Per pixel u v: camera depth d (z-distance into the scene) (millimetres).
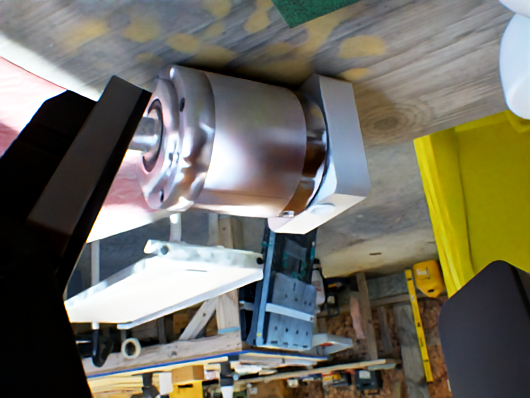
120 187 589
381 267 5806
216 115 356
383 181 3461
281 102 390
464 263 1815
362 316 5851
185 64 399
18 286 53
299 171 389
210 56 393
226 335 2977
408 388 5880
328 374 5923
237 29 368
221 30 368
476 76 459
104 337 2043
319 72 427
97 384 3652
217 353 2969
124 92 84
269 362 3287
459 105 503
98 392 3944
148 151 381
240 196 382
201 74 373
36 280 54
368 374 5862
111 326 7389
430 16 378
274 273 2958
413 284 6079
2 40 353
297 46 393
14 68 377
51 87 403
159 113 377
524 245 1799
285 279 3090
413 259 5618
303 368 6528
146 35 364
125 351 3171
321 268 5063
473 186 1909
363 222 4231
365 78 443
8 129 453
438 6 369
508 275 106
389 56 418
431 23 385
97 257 1953
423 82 458
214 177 363
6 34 348
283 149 379
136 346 3142
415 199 3856
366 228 4391
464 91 480
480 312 108
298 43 390
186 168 351
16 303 52
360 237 4620
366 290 5843
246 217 3817
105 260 4423
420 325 5883
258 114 373
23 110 428
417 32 393
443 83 464
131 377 3433
